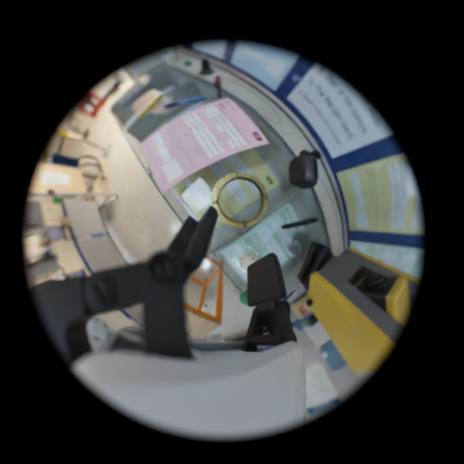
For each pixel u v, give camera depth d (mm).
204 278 1294
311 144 148
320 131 98
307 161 121
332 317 91
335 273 130
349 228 191
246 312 1519
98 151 607
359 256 110
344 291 88
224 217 223
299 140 152
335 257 163
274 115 130
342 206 180
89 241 437
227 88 96
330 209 207
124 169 835
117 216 1044
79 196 406
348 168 104
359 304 52
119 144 668
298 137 149
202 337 1925
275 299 57
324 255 187
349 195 143
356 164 78
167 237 1137
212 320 460
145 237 1140
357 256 114
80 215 377
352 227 177
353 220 165
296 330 1286
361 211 126
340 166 121
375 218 88
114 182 878
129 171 857
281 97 83
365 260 91
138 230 1112
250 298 72
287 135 152
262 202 208
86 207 461
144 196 983
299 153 167
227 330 1746
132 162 818
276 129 149
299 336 1132
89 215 493
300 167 141
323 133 96
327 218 216
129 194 960
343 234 226
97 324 1602
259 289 71
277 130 150
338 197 178
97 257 476
